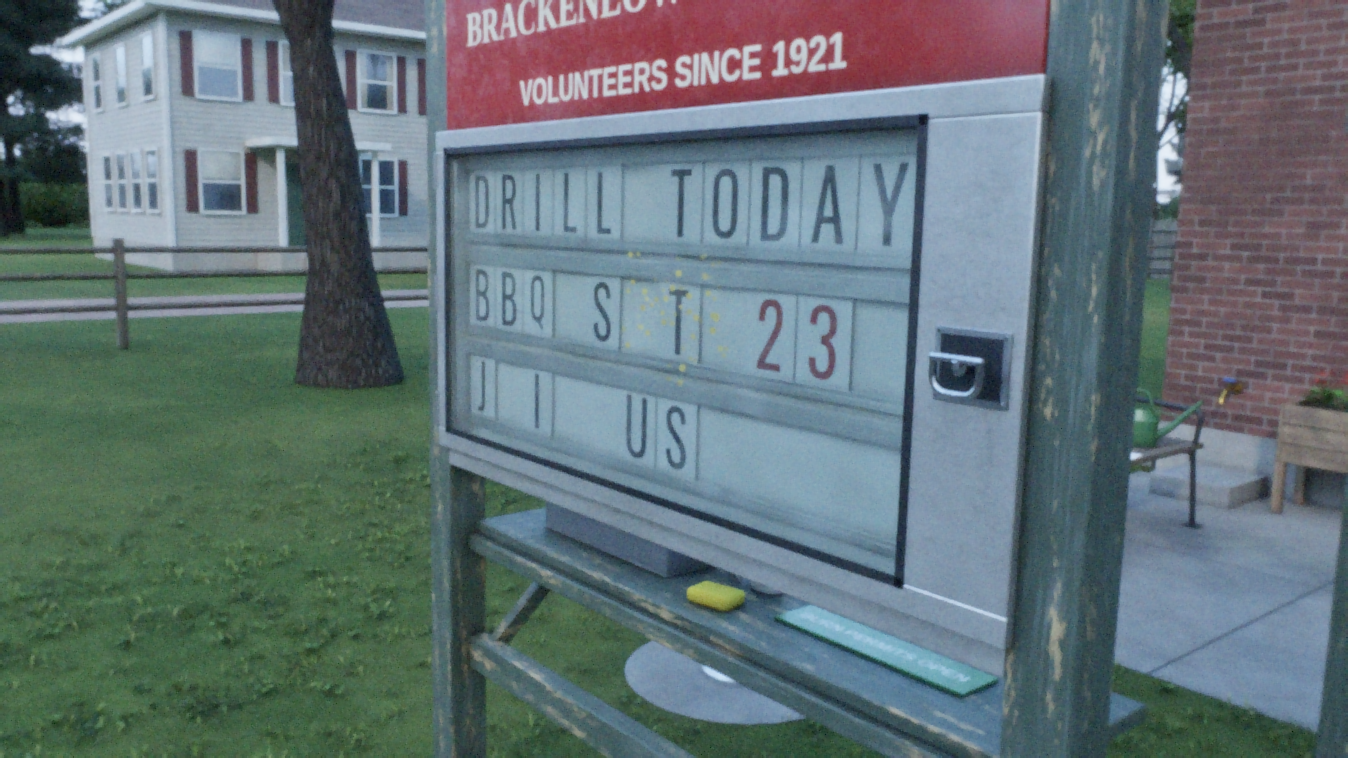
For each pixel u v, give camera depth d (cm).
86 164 4894.5
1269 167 632.3
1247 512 609.2
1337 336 611.4
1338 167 604.6
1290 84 620.3
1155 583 484.9
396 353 1017.3
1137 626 432.5
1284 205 627.6
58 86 4896.0
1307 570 508.0
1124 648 409.7
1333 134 605.3
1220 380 662.9
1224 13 645.1
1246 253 645.7
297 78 946.6
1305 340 624.4
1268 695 371.2
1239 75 641.2
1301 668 394.6
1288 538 559.8
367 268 984.8
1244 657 403.5
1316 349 620.3
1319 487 624.5
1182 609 452.7
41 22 4853.6
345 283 967.6
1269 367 640.5
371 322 981.7
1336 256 608.8
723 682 370.3
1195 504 576.8
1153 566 509.1
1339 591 290.4
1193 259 670.0
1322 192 611.8
